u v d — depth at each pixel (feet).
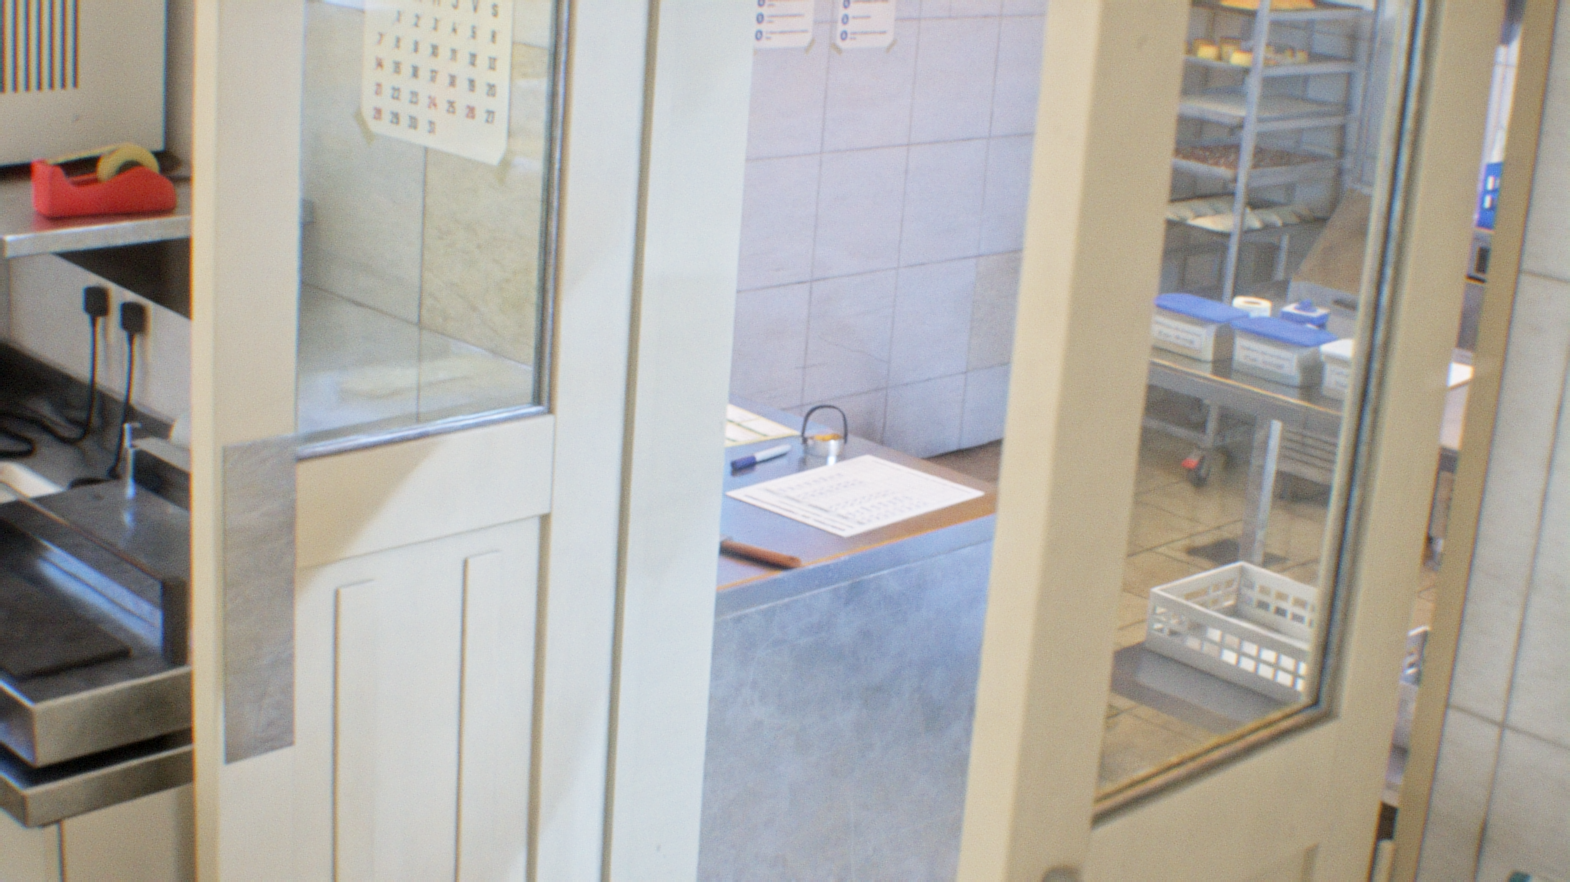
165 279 8.492
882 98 19.414
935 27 19.668
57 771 6.941
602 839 8.235
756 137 18.458
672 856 8.534
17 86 8.657
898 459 10.793
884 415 20.503
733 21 7.674
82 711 6.929
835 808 9.874
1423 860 5.664
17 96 8.670
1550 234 5.170
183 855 7.284
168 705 7.159
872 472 10.551
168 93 9.279
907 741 10.123
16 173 8.779
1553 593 5.304
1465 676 5.505
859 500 10.142
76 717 6.918
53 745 6.882
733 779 9.338
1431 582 18.835
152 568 7.803
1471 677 5.493
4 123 8.659
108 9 8.856
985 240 20.897
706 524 8.208
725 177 7.836
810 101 18.799
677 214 7.718
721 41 7.658
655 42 7.409
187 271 8.553
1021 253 21.327
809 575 9.328
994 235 20.973
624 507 7.875
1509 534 5.363
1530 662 5.373
